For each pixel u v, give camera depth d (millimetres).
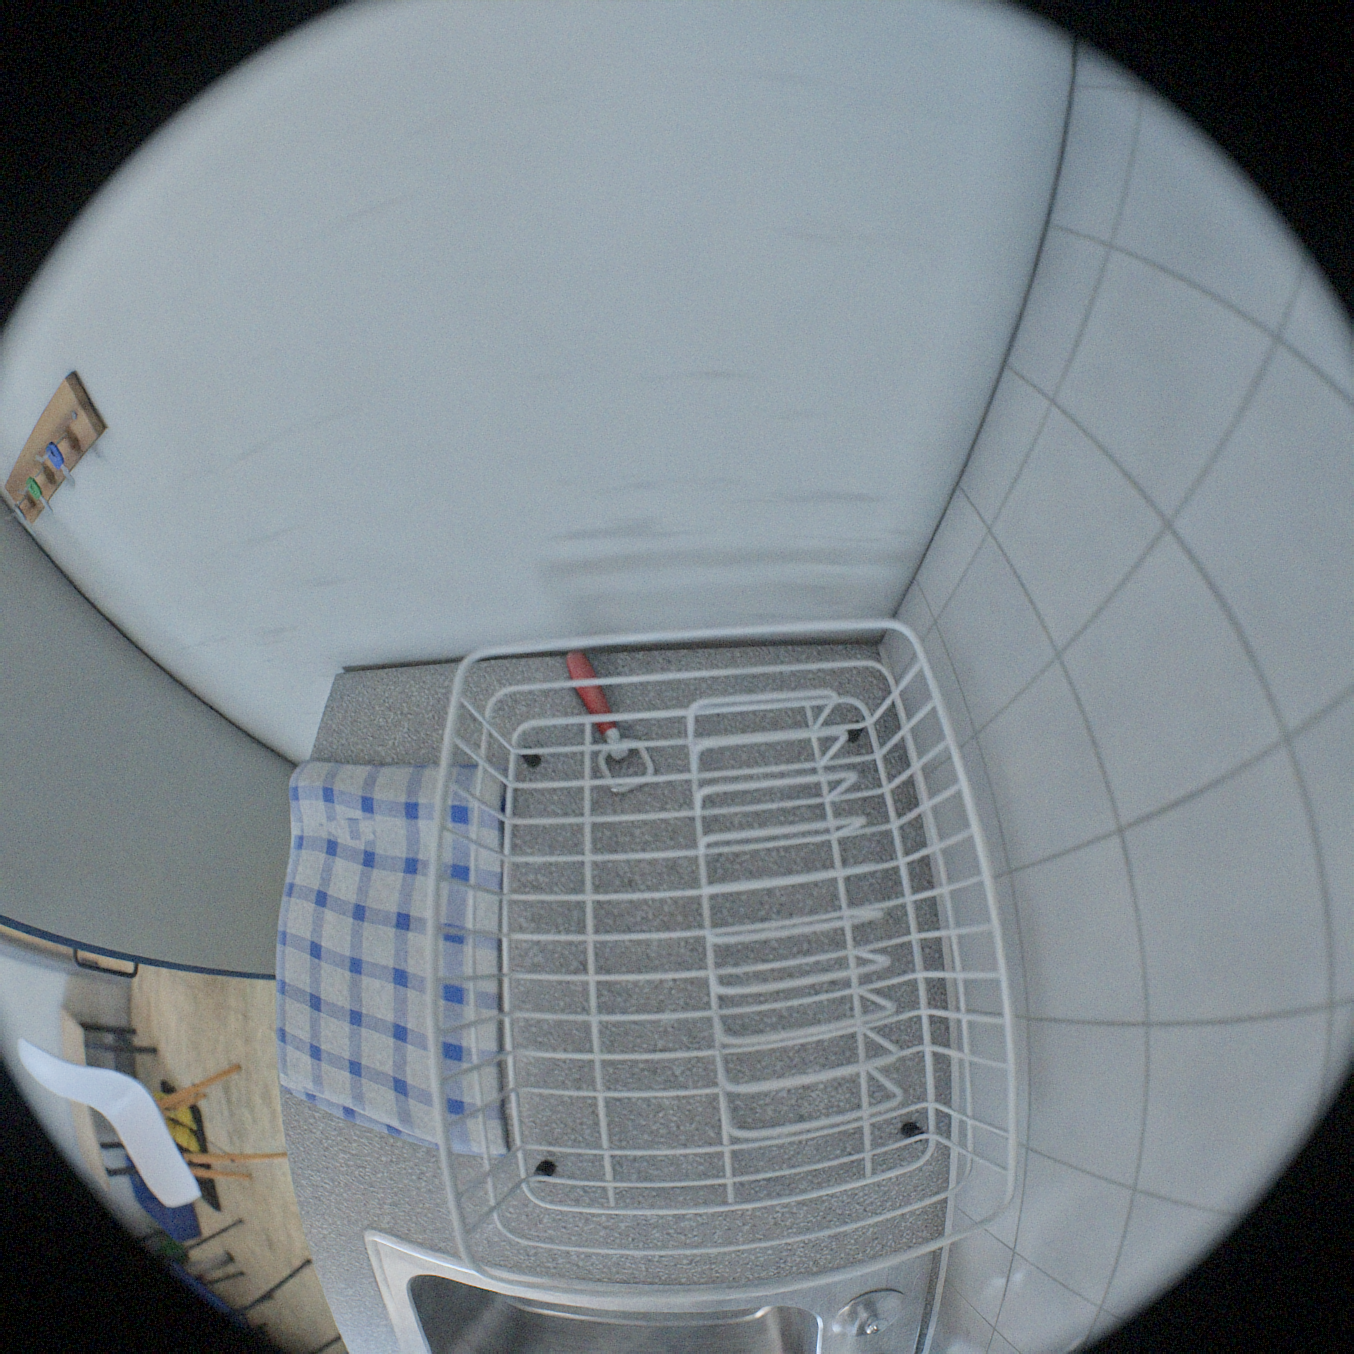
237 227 70
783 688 419
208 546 259
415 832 339
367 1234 138
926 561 334
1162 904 109
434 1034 174
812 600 399
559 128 89
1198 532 92
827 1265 151
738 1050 250
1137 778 137
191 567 272
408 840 338
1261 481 55
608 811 364
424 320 168
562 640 295
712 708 382
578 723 405
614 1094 234
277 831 644
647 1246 173
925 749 356
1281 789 58
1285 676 59
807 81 66
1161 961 100
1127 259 67
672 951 308
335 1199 154
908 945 299
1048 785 203
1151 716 130
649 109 85
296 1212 449
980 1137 178
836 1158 212
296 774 345
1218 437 68
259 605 339
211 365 135
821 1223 179
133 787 326
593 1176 211
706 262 161
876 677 423
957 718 305
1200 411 72
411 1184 185
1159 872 115
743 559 354
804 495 299
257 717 548
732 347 205
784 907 322
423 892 321
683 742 369
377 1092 225
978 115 57
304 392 182
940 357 196
